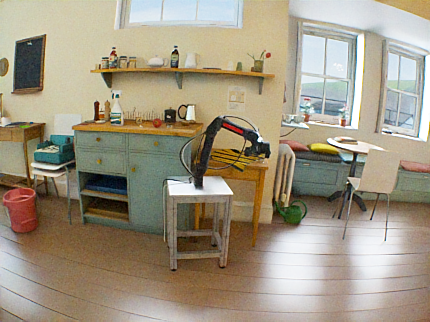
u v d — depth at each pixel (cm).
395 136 335.6
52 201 262.3
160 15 227.2
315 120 365.4
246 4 207.3
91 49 231.1
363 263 193.1
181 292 162.0
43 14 223.6
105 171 209.9
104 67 224.3
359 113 326.2
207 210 260.0
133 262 186.5
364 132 344.0
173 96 236.5
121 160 205.4
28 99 251.9
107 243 205.1
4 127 227.4
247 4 207.2
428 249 203.3
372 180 217.3
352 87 345.7
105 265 178.4
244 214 257.1
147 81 235.0
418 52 306.8
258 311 149.1
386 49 296.4
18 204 188.1
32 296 132.6
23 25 228.3
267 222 256.9
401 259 193.3
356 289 163.7
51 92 247.0
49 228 212.0
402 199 316.8
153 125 200.4
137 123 218.2
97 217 223.4
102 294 150.0
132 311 140.8
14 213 189.3
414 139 332.5
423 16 183.7
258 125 235.6
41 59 235.9
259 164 201.2
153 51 226.9
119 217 227.9
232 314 146.1
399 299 146.9
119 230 226.3
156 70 208.7
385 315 134.9
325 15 279.5
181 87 231.7
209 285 170.7
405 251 204.6
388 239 227.2
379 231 243.0
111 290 155.1
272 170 245.0
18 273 148.5
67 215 238.9
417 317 126.2
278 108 229.6
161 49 225.8
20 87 247.7
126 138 200.5
